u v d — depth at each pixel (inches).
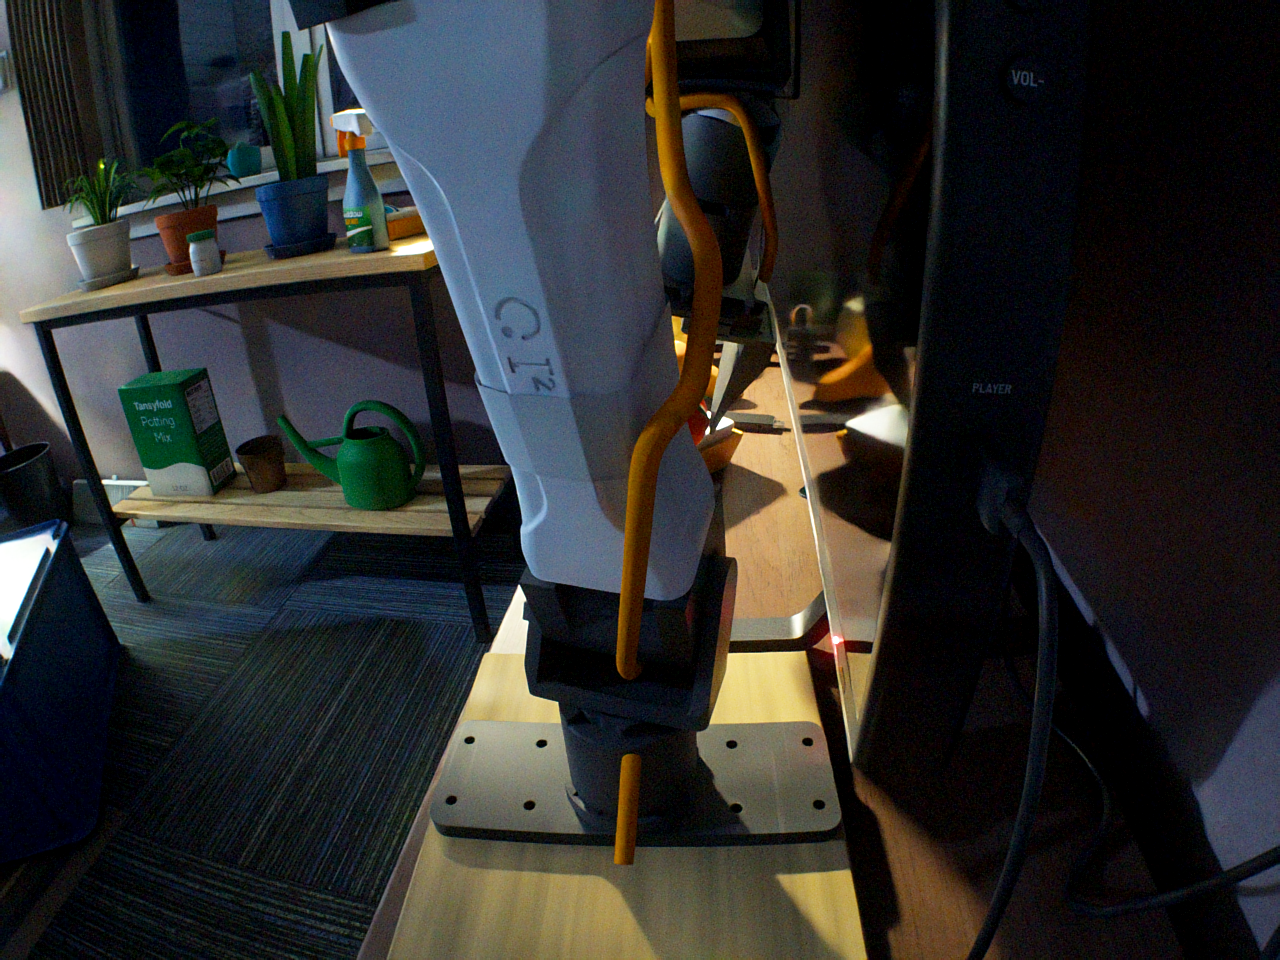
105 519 51.36
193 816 35.34
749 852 11.34
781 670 15.60
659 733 10.75
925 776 13.14
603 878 11.01
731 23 10.67
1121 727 15.43
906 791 12.86
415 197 5.93
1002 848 11.30
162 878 31.09
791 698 14.77
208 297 40.38
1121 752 15.25
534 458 7.94
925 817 12.22
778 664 15.79
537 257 5.97
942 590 8.92
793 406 24.14
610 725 10.75
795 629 16.72
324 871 32.89
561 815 11.84
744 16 10.49
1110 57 14.86
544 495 8.50
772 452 27.51
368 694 45.88
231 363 60.77
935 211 6.87
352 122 35.60
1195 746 12.12
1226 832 10.48
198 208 41.69
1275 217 9.72
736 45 11.91
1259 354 10.65
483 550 62.57
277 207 40.51
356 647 50.51
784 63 12.35
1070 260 6.74
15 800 29.34
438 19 4.52
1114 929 9.29
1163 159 13.31
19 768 28.87
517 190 5.50
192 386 50.77
